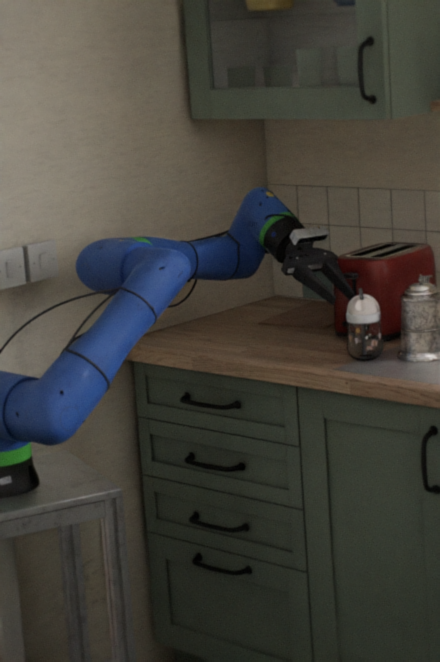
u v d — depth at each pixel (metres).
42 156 3.558
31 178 3.540
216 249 3.618
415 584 3.346
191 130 3.915
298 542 3.542
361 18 3.456
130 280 3.241
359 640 3.489
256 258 3.687
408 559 3.344
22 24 3.479
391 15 3.440
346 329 3.627
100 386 3.126
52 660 3.737
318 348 3.567
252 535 3.649
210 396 3.648
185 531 3.791
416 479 3.284
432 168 3.788
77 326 3.690
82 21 3.609
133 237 3.471
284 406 3.484
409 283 3.619
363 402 3.327
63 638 3.757
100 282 3.363
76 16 3.594
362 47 3.427
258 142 4.109
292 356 3.507
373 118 3.489
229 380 3.584
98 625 3.841
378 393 3.246
